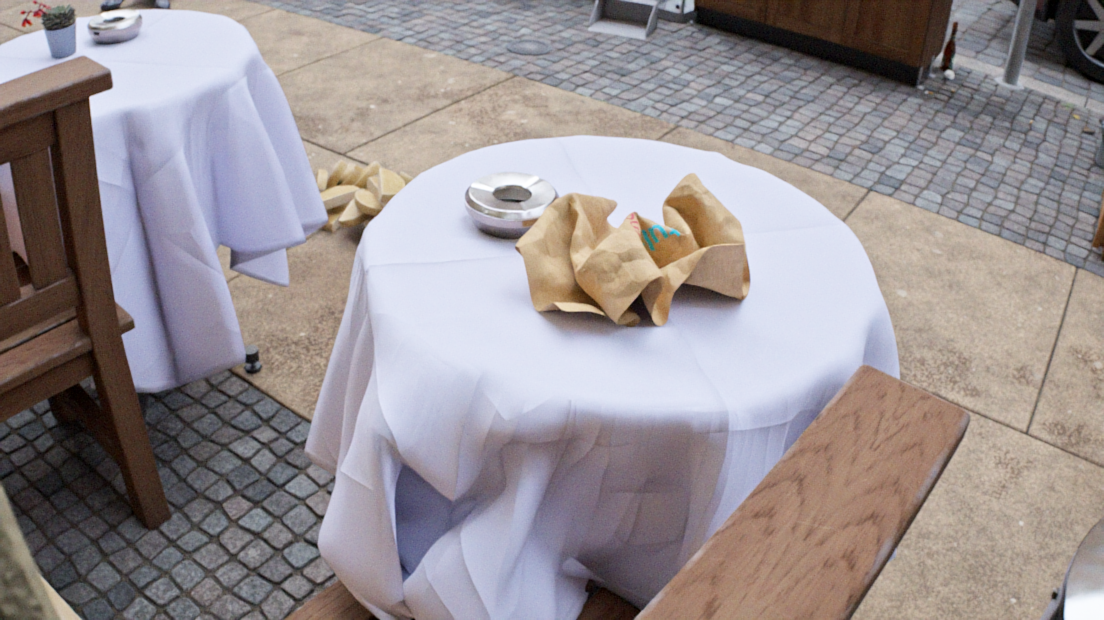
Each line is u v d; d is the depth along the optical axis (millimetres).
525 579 962
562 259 1039
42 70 1164
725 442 881
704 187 1076
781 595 532
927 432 659
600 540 1028
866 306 1039
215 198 1683
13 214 1430
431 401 915
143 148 1435
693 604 525
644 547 1037
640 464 940
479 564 924
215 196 1680
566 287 1013
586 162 1312
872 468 626
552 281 1007
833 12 3907
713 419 878
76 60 1195
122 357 1460
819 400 967
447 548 939
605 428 883
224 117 1562
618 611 1043
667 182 1276
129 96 1456
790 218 1208
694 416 877
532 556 983
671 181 1279
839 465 628
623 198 1230
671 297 982
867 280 1085
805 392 920
